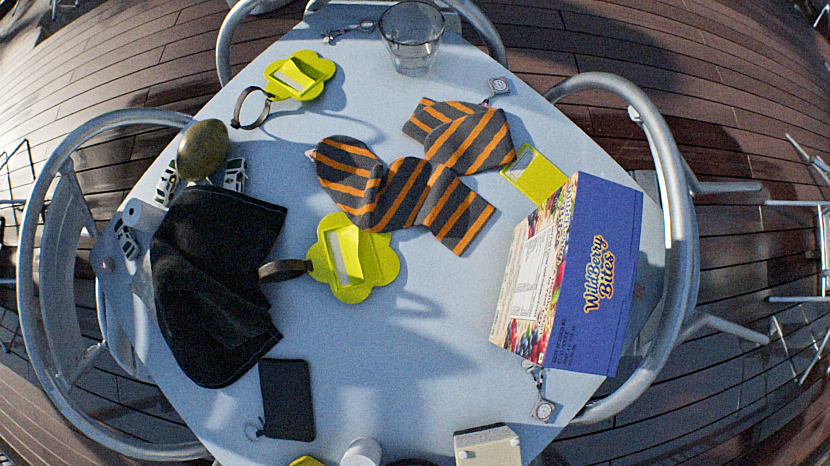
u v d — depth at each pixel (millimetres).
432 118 468
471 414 392
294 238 442
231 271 380
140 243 443
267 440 383
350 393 399
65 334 329
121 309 420
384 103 481
